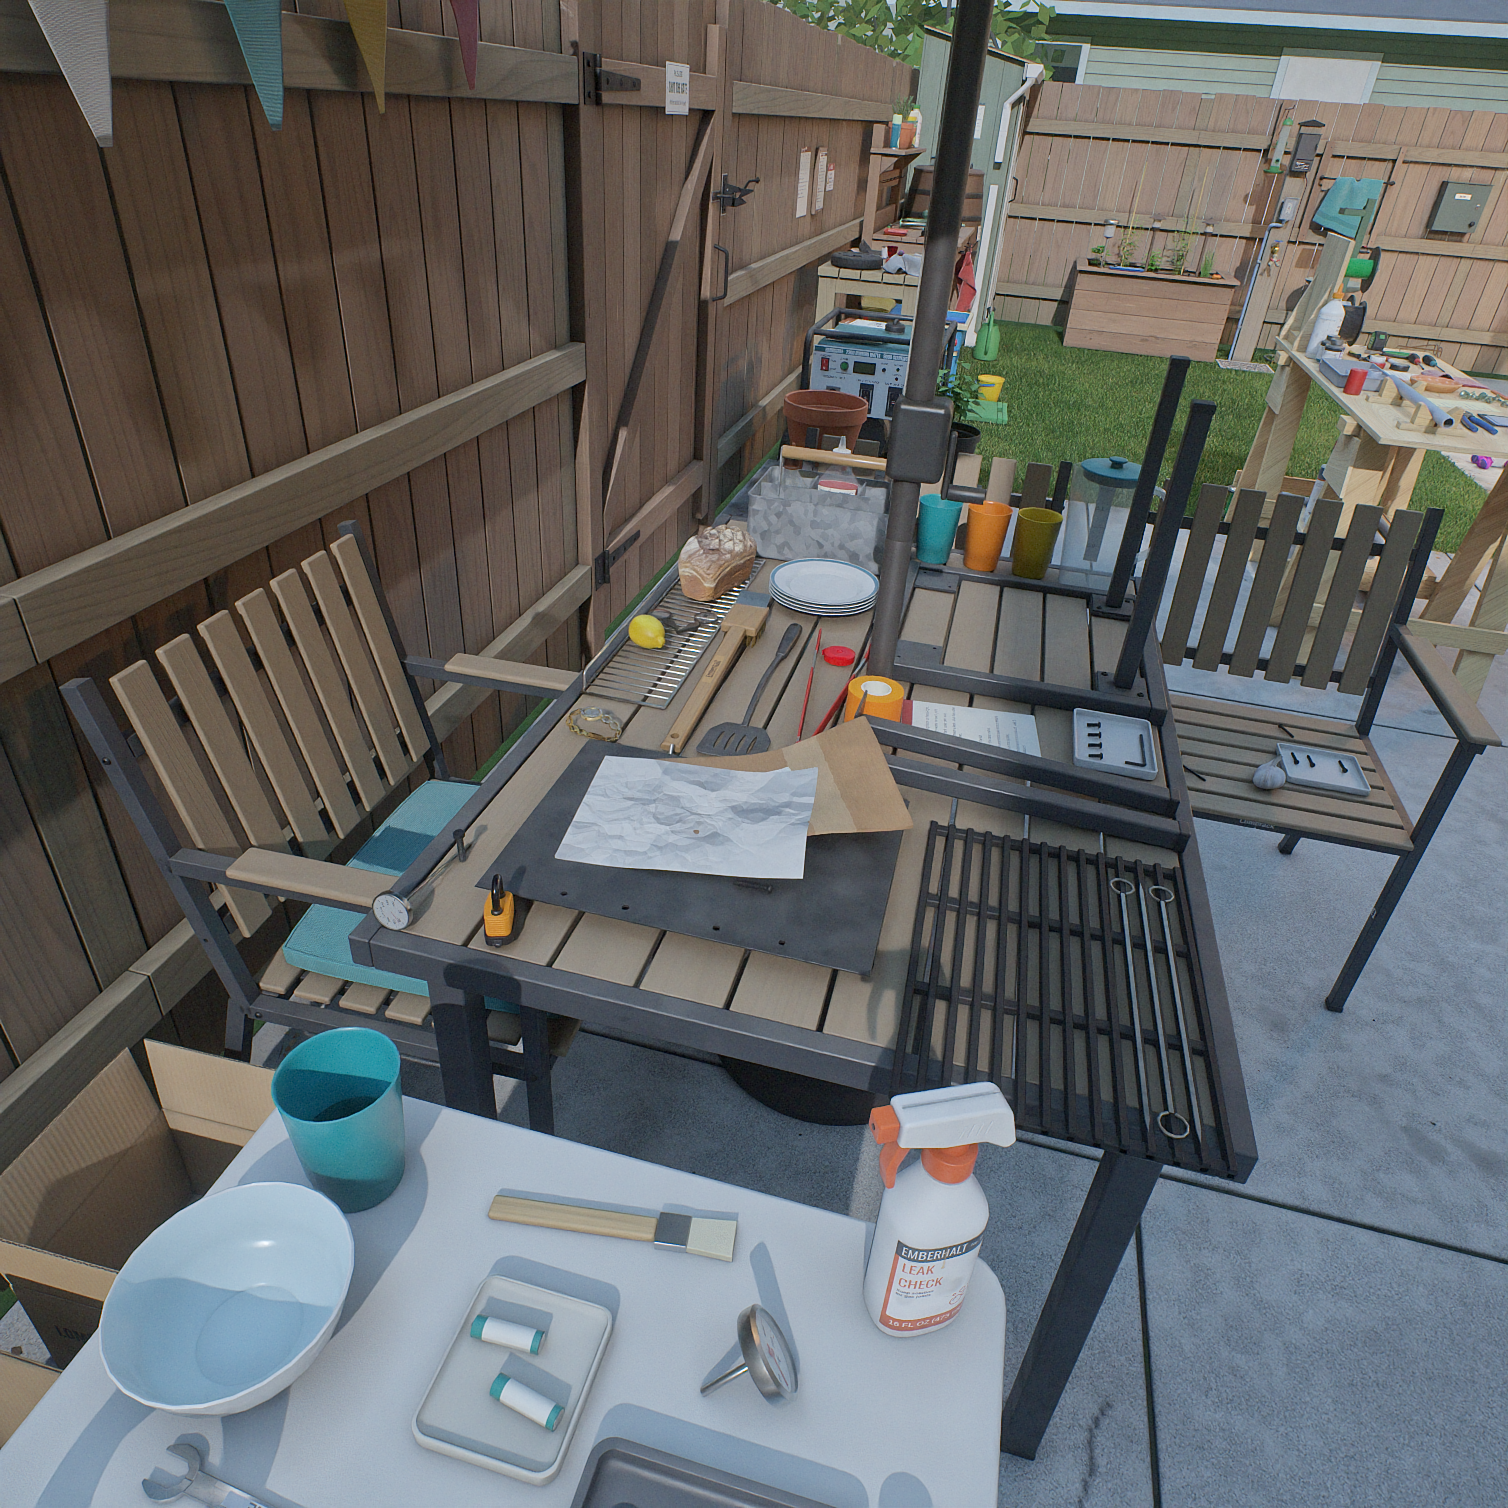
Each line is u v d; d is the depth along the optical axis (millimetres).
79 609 1249
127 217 1257
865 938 1051
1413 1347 1482
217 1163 1496
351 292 1700
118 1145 1378
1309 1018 2030
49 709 1279
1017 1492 1292
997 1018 991
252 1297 710
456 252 1985
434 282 1931
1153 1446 1352
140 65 1191
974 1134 627
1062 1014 1007
